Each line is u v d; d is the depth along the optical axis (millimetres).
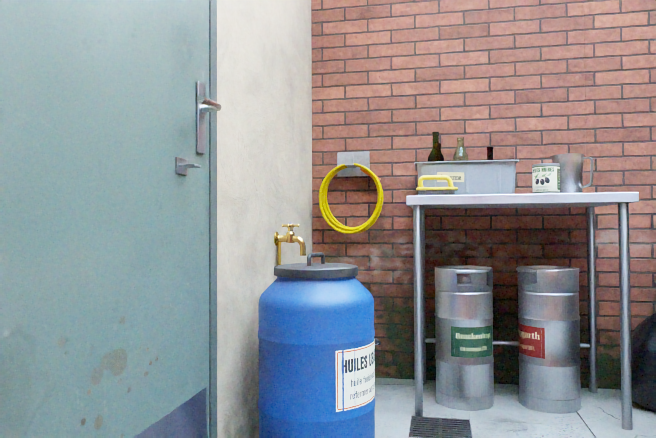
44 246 891
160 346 1255
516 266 2556
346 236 2715
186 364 1382
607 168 2487
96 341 1023
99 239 1035
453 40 2632
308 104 2697
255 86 1922
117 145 1095
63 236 936
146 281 1198
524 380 2234
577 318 2184
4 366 807
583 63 2516
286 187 2297
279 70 2213
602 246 2485
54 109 917
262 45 2002
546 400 2159
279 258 2130
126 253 1123
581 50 2519
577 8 2526
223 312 1620
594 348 2413
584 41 2517
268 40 2073
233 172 1709
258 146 1947
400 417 2115
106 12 1063
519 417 2108
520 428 1993
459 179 2275
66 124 946
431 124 2645
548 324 2161
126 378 1119
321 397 1580
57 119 924
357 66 2721
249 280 1843
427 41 2656
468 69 2616
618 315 2466
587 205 2282
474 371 2187
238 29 1764
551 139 2537
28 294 855
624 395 1976
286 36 2319
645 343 2151
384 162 2686
